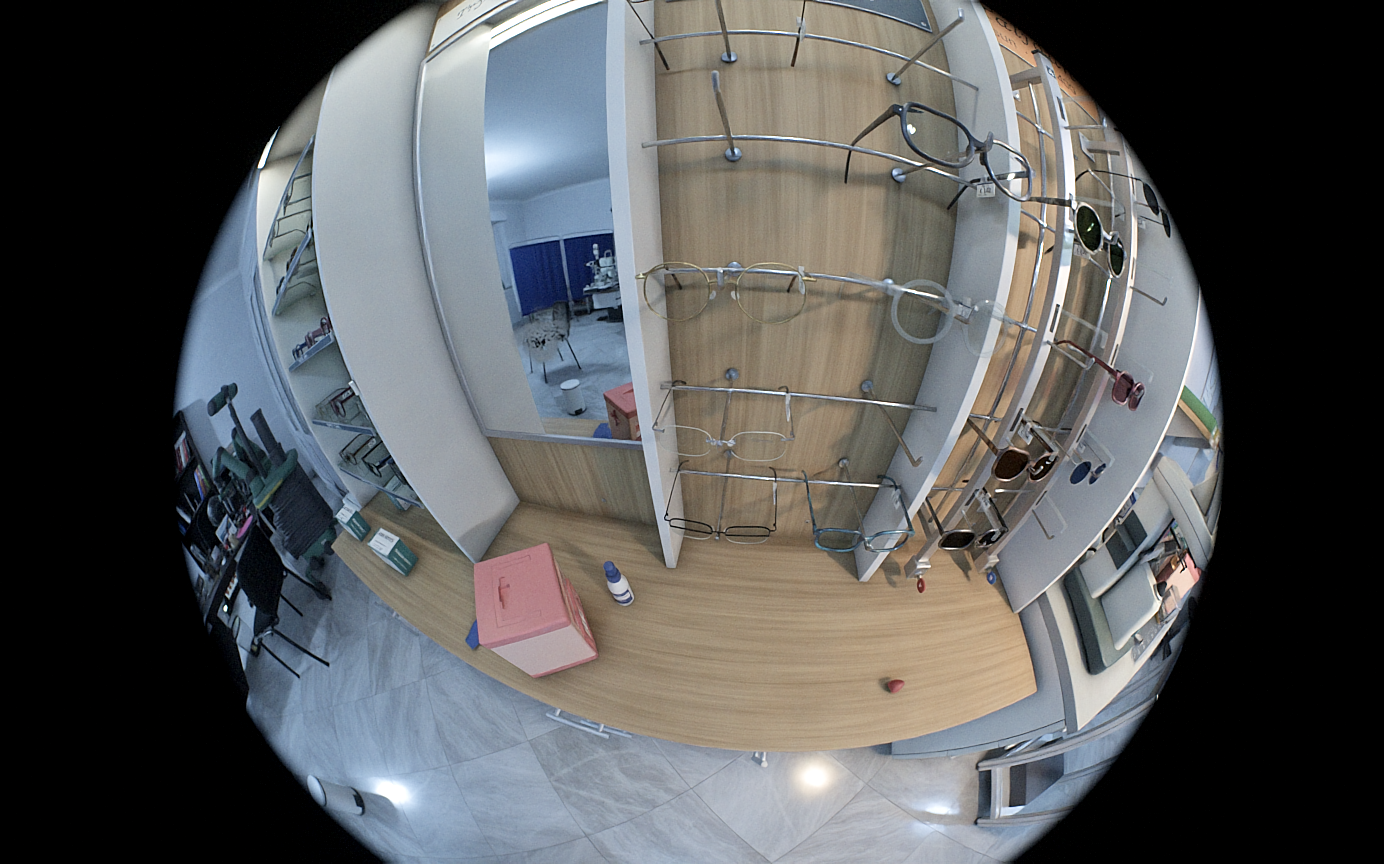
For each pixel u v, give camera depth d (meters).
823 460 0.467
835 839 0.353
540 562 0.371
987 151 0.077
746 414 0.440
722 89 0.183
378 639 0.836
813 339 0.356
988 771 0.332
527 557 0.375
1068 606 0.252
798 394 0.345
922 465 0.347
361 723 0.407
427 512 0.646
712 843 0.413
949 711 0.261
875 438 0.425
